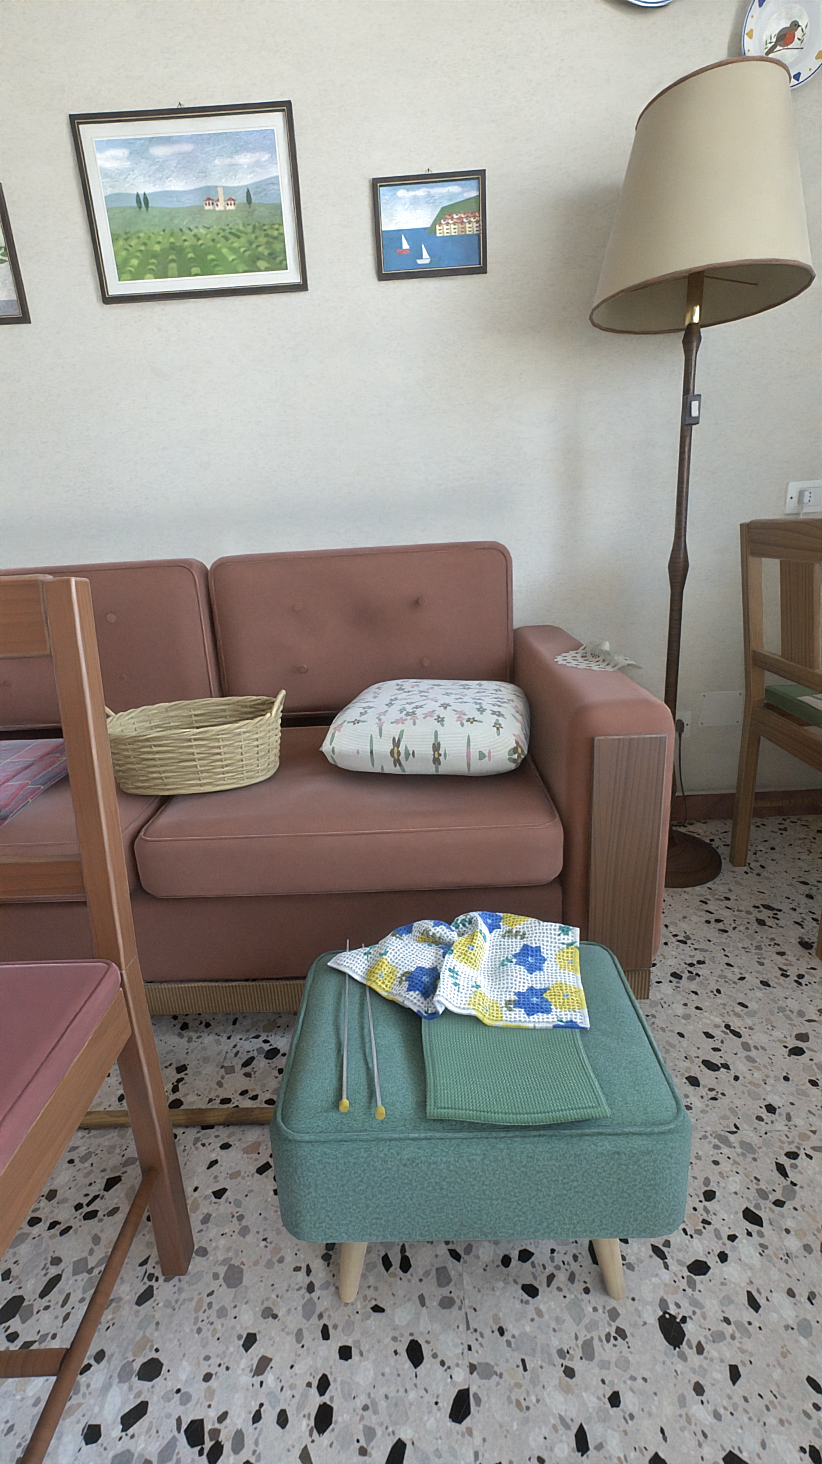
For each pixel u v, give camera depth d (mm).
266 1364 714
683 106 1165
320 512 1690
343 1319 748
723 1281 764
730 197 1140
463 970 816
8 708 1543
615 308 1486
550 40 1406
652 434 1617
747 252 1141
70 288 1559
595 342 1563
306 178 1484
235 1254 821
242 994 1121
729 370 1573
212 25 1414
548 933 862
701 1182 874
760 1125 949
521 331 1560
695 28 1396
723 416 1602
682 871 1579
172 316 1570
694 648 1766
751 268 1409
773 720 1430
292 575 1438
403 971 824
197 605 1479
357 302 1551
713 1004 1186
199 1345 734
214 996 1123
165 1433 669
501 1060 698
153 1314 766
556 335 1561
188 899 1088
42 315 1576
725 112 1136
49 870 666
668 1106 647
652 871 1004
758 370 1571
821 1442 638
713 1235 811
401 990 795
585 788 984
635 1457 633
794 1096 992
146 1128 734
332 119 1453
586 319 1549
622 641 1766
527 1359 704
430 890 1073
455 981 787
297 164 1476
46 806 1128
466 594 1444
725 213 1142
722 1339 714
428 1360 708
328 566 1432
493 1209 650
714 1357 700
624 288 1242
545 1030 734
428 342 1572
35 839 1036
